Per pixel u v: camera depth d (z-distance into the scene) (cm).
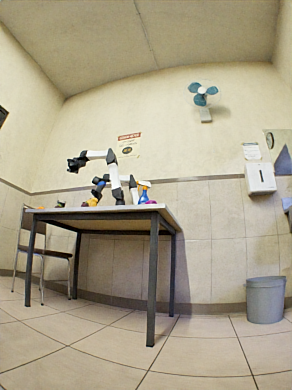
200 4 140.2
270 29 150.8
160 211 96.5
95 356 56.3
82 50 206.4
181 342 76.8
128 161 196.7
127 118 222.4
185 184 169.8
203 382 40.8
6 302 90.7
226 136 175.5
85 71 245.7
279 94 176.2
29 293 101.2
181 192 168.2
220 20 157.5
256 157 158.9
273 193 140.7
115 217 100.5
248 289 106.0
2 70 154.9
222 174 163.2
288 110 165.6
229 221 147.5
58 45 190.0
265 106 175.5
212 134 180.6
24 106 206.7
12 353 40.3
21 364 36.2
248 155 161.9
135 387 38.8
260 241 134.2
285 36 135.8
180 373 47.8
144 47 209.8
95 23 166.5
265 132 164.3
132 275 153.7
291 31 119.8
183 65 238.4
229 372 44.7
